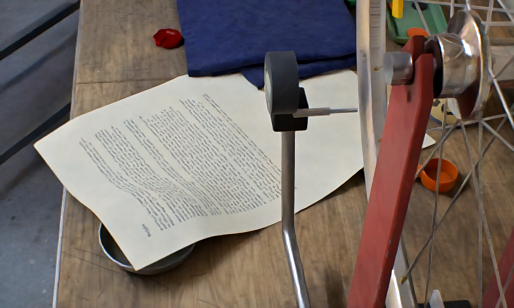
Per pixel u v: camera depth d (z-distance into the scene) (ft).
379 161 1.536
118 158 3.102
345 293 2.667
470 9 1.284
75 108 3.321
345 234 2.859
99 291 2.638
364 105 2.297
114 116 3.284
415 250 2.815
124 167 3.065
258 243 2.814
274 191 2.998
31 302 6.076
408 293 2.117
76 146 3.145
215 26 3.653
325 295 2.658
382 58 2.280
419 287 2.696
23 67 8.216
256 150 3.158
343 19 3.651
